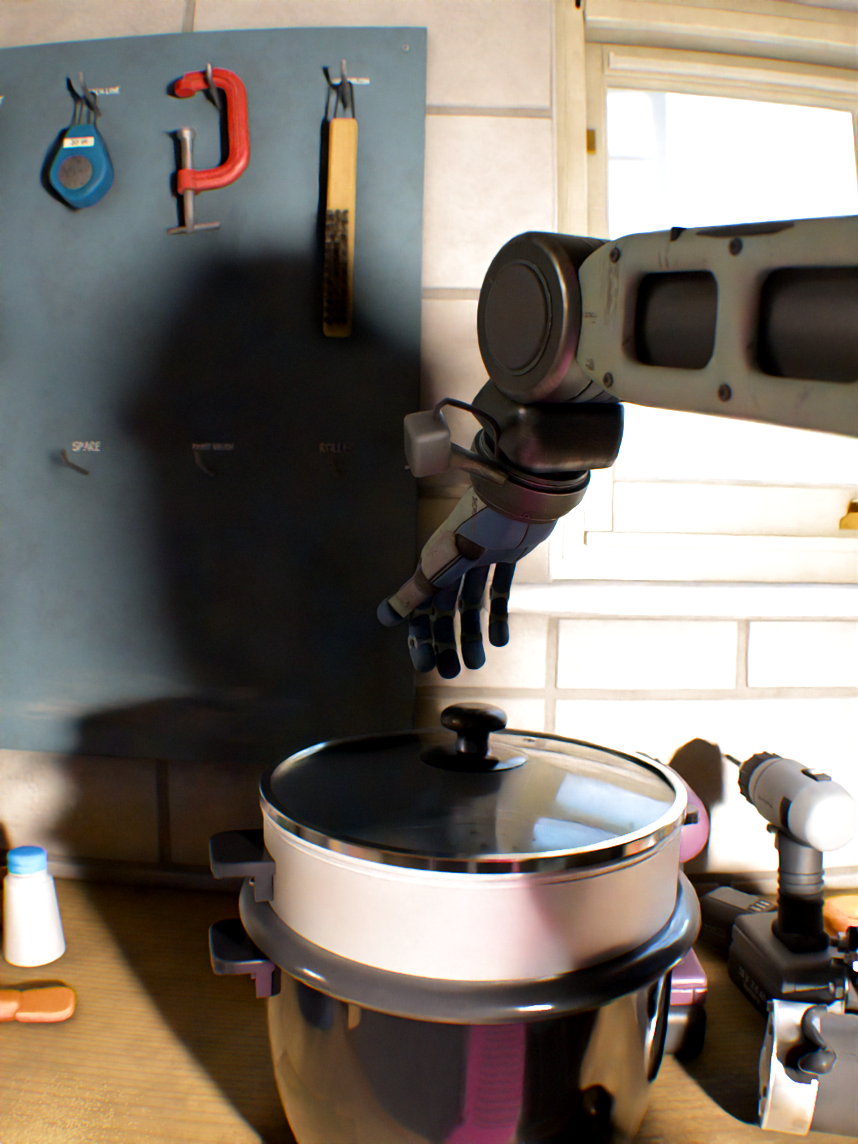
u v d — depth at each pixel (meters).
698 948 0.785
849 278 0.232
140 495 0.890
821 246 0.225
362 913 0.383
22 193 0.881
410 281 0.882
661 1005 0.426
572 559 0.994
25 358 0.886
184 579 0.892
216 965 0.429
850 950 0.501
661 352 0.305
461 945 0.369
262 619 0.893
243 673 0.895
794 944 0.638
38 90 0.877
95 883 0.905
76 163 0.829
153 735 0.897
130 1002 0.665
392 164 0.878
